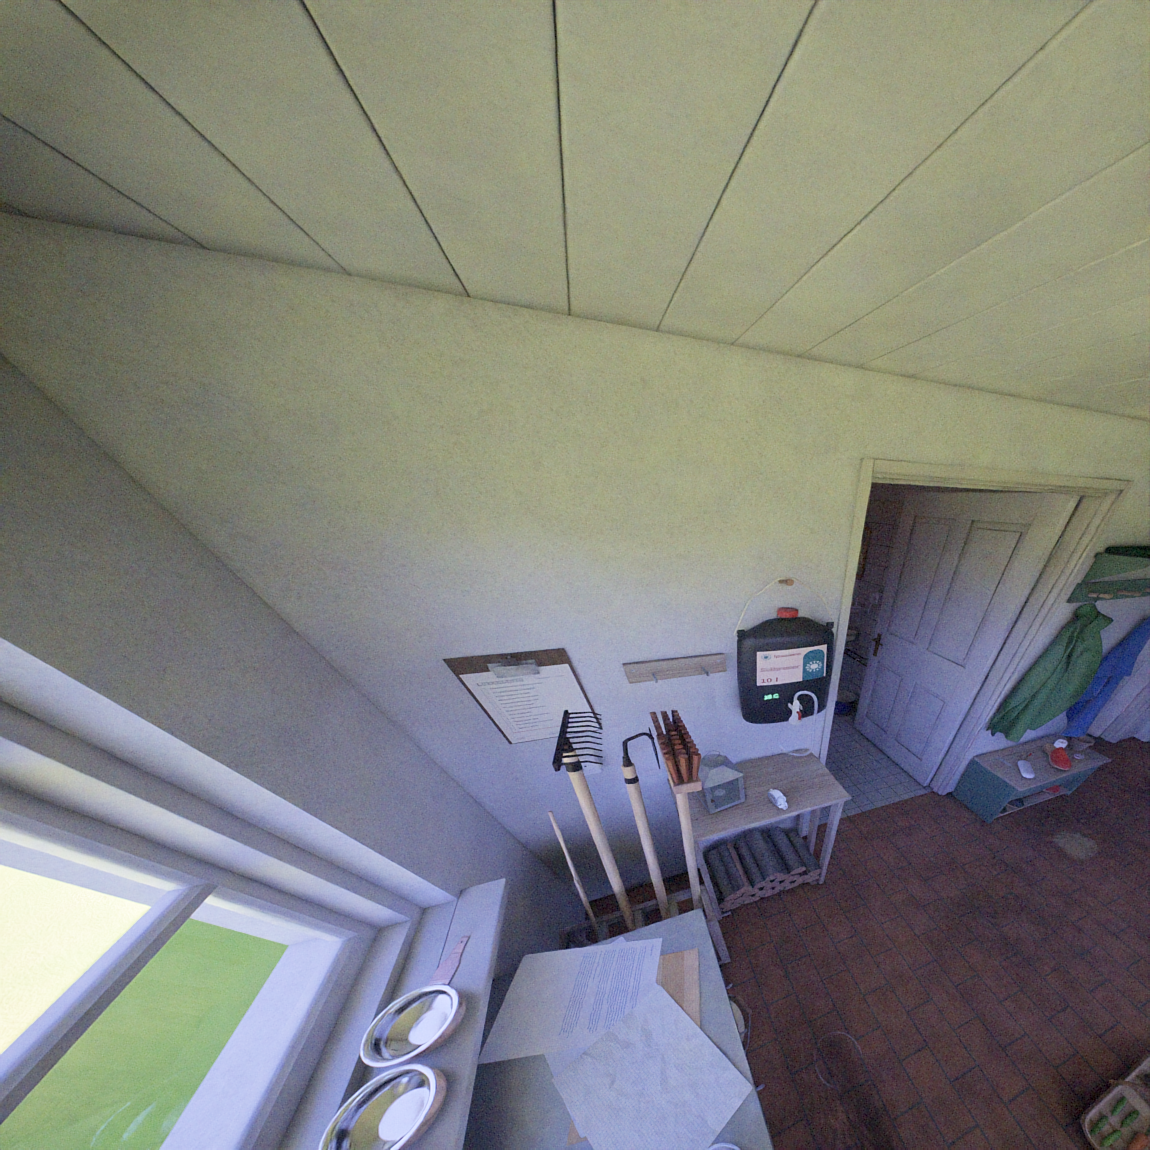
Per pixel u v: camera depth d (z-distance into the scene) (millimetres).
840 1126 1116
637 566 804
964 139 257
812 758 1417
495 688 868
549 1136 606
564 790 1175
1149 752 2914
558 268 425
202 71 233
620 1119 622
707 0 190
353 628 697
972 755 2163
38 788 410
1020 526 1428
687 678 1053
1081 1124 1077
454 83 234
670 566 829
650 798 1358
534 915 1191
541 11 197
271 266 435
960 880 1862
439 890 816
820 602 1042
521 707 925
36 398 430
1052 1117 1148
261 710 564
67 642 392
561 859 1413
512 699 901
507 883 909
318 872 633
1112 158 266
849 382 717
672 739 781
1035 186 292
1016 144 259
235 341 459
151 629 465
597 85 232
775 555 900
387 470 578
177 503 526
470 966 739
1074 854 2026
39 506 404
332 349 488
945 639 1924
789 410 713
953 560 1731
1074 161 270
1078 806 2356
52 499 416
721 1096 648
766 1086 1186
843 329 551
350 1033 626
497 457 612
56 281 399
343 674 742
